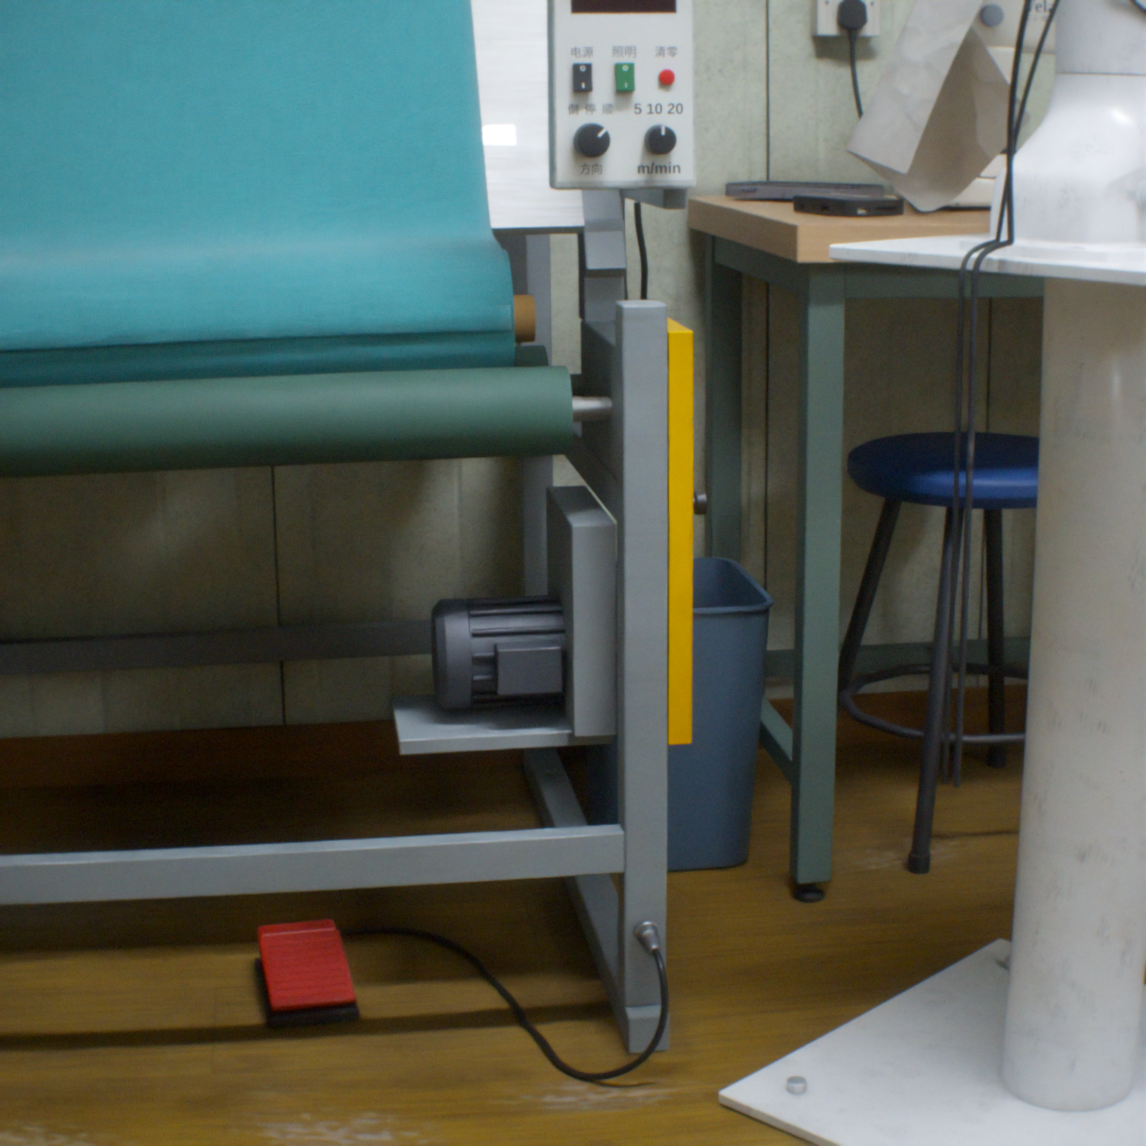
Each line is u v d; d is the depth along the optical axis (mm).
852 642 2448
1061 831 1628
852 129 2521
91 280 1719
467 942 2100
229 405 1695
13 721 2559
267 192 1847
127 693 2572
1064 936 1646
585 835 1803
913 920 2134
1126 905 1635
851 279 2022
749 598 2308
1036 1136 1642
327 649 2510
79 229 1813
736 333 2495
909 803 2489
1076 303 1526
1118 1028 1667
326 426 1705
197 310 1718
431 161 1874
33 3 1874
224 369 1738
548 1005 1950
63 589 2526
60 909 2183
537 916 2166
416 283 1749
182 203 1834
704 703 2222
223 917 2165
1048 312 1560
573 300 2527
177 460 1705
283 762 2616
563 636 1848
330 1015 1908
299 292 1734
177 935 2117
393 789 2568
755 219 2140
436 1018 1923
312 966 1951
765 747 2329
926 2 2032
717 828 2271
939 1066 1775
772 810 2475
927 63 2023
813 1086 1747
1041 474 1598
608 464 1806
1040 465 1599
